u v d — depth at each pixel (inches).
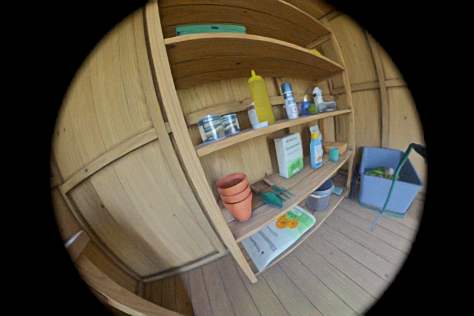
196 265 32.22
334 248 24.48
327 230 30.99
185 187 25.79
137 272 25.26
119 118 17.27
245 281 25.38
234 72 20.70
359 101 31.73
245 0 9.33
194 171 12.29
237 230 19.00
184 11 9.22
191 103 23.32
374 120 28.92
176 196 26.87
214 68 16.91
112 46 10.21
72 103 9.54
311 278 20.23
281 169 30.94
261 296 20.33
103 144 16.67
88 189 16.10
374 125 29.73
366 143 36.15
